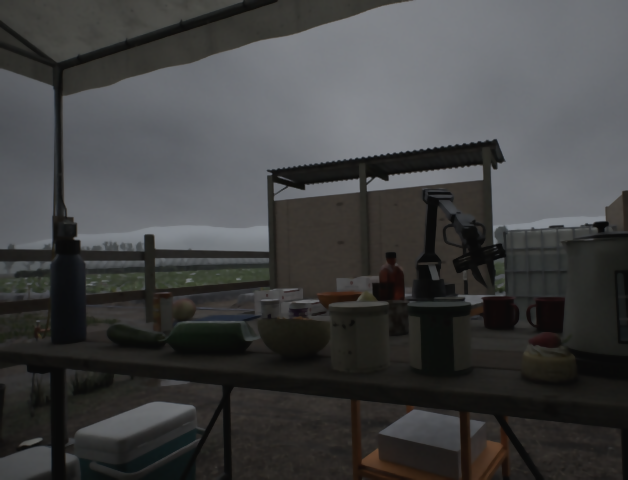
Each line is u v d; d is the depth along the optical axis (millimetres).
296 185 5831
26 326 6814
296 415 2598
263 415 2622
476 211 4352
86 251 3360
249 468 1938
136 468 1511
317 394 679
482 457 1652
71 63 2255
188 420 1740
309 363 786
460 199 4417
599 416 524
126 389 3277
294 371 730
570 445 2080
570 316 703
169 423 1652
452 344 673
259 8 1832
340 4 1686
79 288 1107
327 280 5021
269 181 5306
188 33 1995
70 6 1931
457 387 611
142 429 1550
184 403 2894
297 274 5183
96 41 2137
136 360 857
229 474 1555
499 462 1659
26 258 2974
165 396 3070
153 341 967
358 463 1622
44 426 2547
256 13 1837
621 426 515
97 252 3441
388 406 2715
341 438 2240
